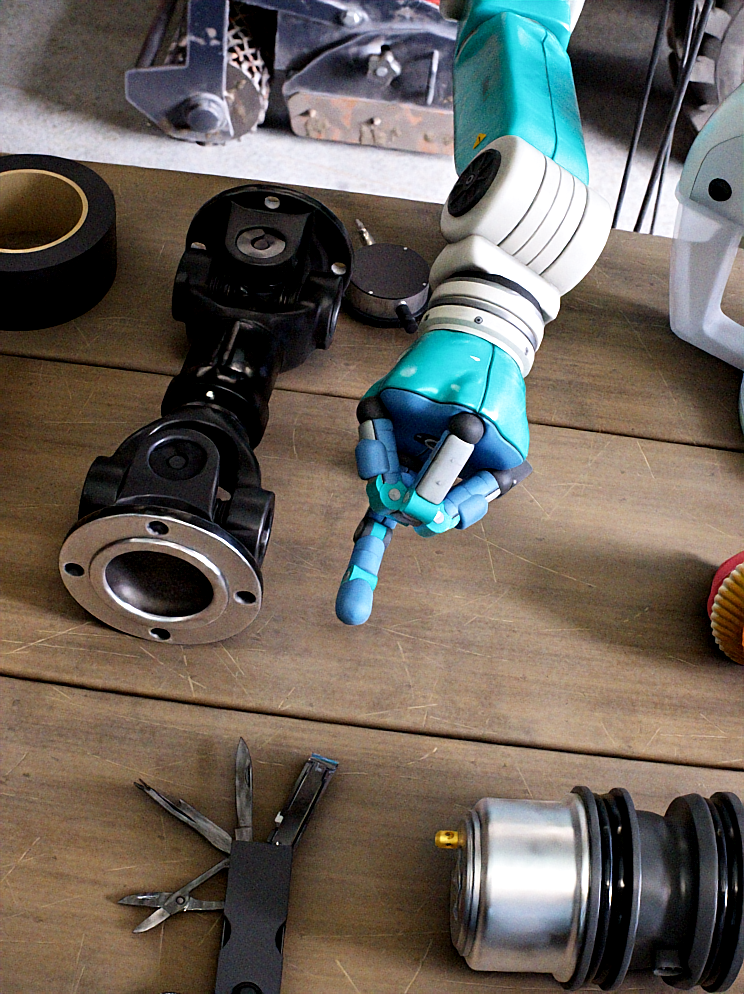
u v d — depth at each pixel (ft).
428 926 2.217
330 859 2.277
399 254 3.088
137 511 2.267
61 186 3.046
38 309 2.924
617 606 2.644
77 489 2.706
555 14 3.010
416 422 2.375
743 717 2.511
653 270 3.252
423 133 7.582
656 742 2.465
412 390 2.333
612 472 2.851
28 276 2.853
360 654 2.530
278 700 2.456
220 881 2.235
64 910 2.177
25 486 2.700
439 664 2.531
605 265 3.247
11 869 2.211
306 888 2.241
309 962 2.162
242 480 2.460
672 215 7.657
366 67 7.247
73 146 7.591
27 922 2.157
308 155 7.695
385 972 2.162
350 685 2.488
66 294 2.930
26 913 2.167
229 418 2.534
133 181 3.292
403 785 2.373
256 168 7.586
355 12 7.121
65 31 8.299
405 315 2.992
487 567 2.675
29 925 2.154
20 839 2.246
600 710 2.498
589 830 2.021
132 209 3.228
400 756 2.408
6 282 2.857
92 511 2.417
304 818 2.282
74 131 7.676
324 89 7.457
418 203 3.325
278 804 2.331
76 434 2.792
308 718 2.453
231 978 2.085
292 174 7.578
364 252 3.082
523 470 2.683
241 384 2.570
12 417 2.805
